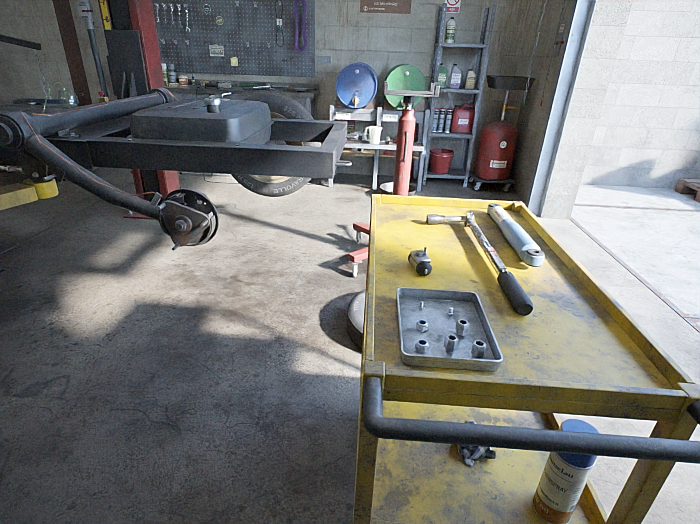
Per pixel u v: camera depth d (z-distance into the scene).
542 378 0.611
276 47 4.355
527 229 1.140
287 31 4.282
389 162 4.823
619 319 0.738
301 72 4.445
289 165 1.505
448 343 0.645
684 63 4.222
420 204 1.293
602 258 3.031
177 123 1.546
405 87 3.904
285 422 1.607
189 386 1.761
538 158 3.558
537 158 3.580
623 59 4.244
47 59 4.586
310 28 4.256
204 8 4.243
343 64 4.401
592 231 3.503
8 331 2.055
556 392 0.565
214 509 1.296
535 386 0.563
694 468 1.482
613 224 3.669
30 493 1.323
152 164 1.539
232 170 1.528
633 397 0.560
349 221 3.533
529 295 0.824
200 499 1.323
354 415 1.649
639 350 0.678
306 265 2.786
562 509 0.739
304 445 1.516
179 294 2.410
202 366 1.874
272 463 1.446
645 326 2.268
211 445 1.504
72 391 1.715
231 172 1.531
